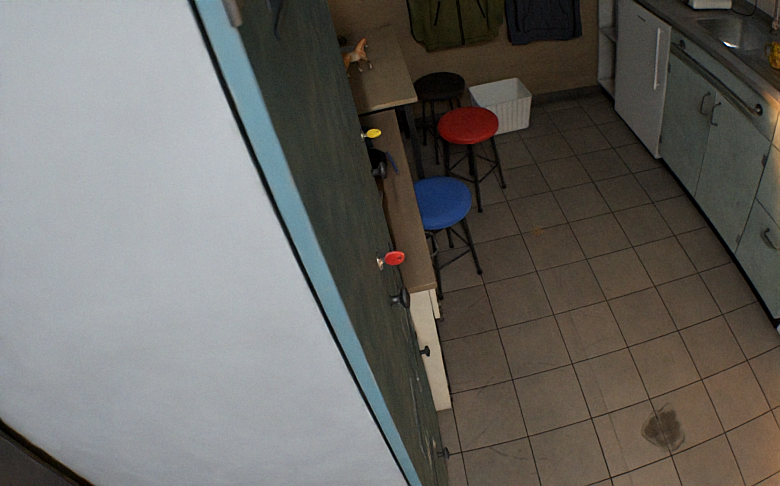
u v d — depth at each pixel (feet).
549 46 9.489
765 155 4.962
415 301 4.541
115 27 0.614
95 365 1.158
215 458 1.581
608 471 4.970
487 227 8.123
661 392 5.452
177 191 0.827
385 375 1.550
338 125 1.770
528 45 9.454
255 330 1.103
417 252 4.670
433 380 5.530
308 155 1.043
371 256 1.953
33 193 0.781
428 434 3.183
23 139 0.704
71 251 0.888
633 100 8.533
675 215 7.402
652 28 7.000
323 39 1.878
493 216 8.271
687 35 5.955
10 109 0.661
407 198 5.235
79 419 1.364
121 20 0.609
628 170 8.385
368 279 1.674
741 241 5.911
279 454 1.578
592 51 9.599
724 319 5.869
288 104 0.934
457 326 6.908
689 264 6.673
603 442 5.233
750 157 5.312
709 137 6.242
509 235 7.901
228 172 0.814
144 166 0.783
